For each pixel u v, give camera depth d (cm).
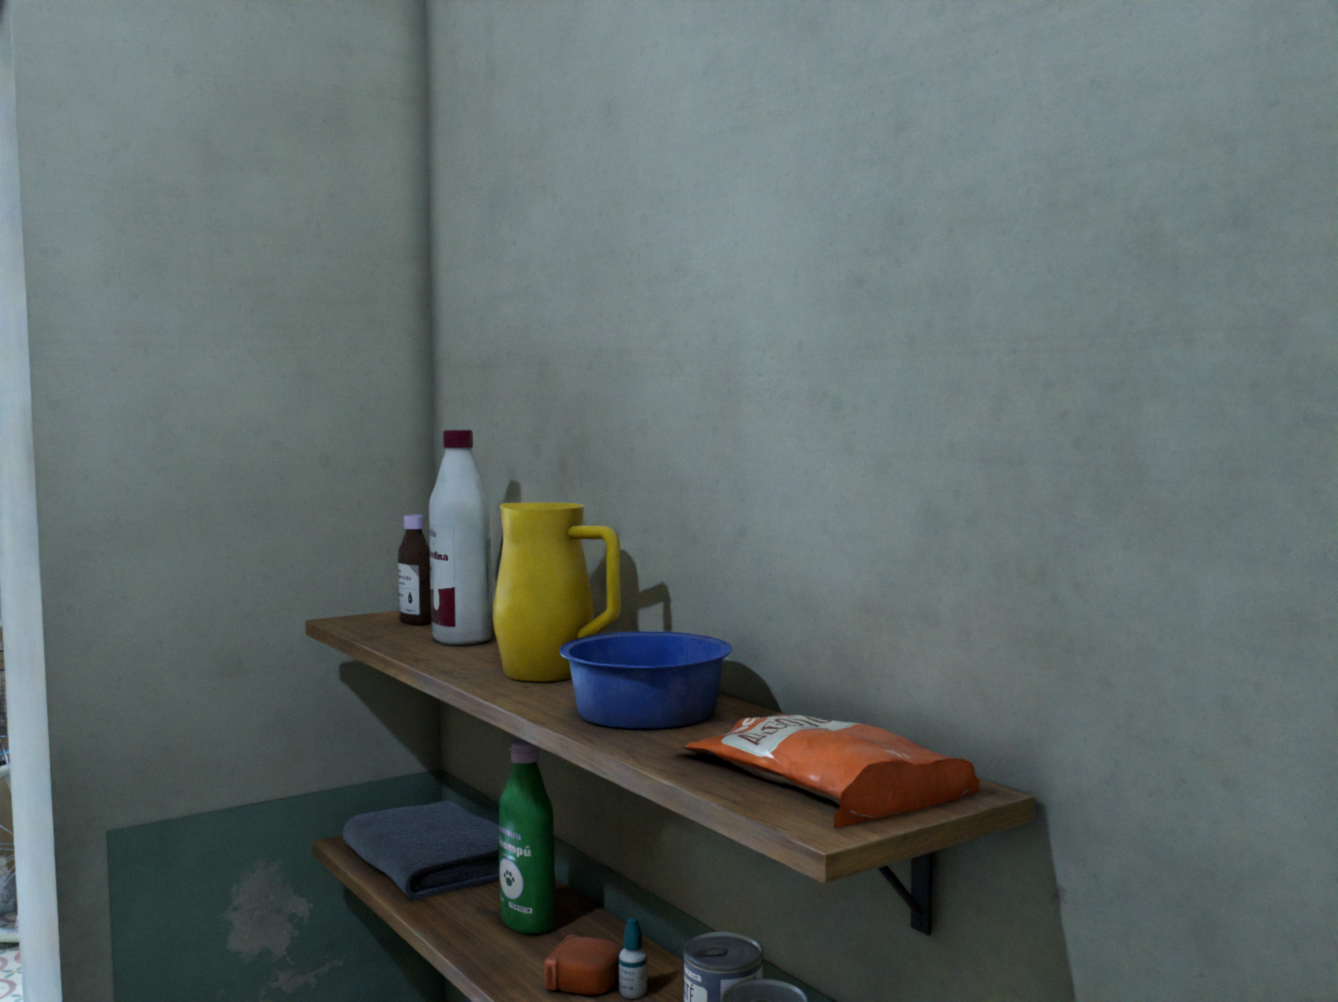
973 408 101.5
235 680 176.2
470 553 155.4
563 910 153.6
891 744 98.2
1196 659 86.2
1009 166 97.1
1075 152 92.0
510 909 147.6
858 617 114.2
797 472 120.2
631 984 130.6
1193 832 87.1
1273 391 80.6
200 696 173.6
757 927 129.6
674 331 136.0
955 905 106.2
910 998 111.4
